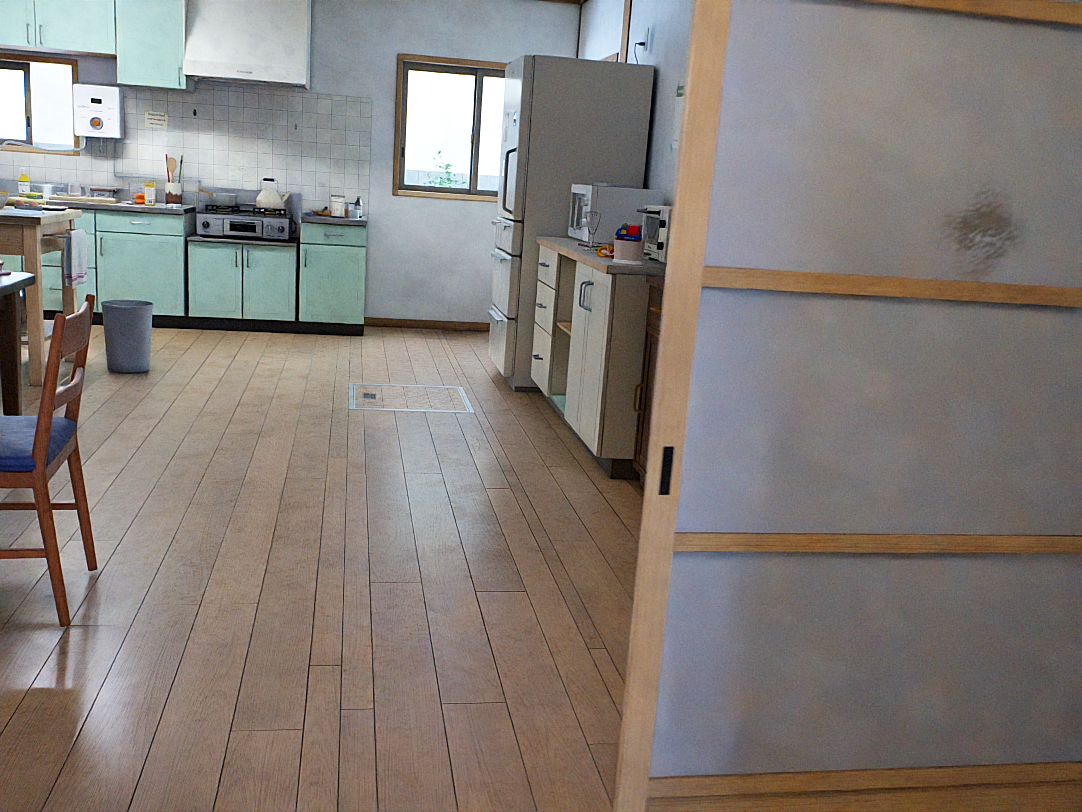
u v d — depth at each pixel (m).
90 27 6.795
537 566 3.293
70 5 6.745
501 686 2.515
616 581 3.216
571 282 5.246
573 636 2.807
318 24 7.370
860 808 1.687
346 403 5.330
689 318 1.431
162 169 7.409
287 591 2.963
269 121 7.458
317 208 7.658
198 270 7.084
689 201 1.392
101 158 7.322
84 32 6.796
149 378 5.576
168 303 7.101
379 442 4.627
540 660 2.654
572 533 3.623
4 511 3.433
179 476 3.937
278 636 2.681
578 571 3.275
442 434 4.847
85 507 2.927
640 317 4.162
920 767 1.689
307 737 2.222
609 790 2.108
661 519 1.495
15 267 6.878
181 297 7.108
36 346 5.166
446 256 7.915
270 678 2.462
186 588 2.934
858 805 1.685
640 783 1.594
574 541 3.544
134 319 5.597
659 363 1.448
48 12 6.732
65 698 2.307
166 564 3.093
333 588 3.007
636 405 4.248
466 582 3.122
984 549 1.606
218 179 7.491
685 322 1.431
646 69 5.614
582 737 2.302
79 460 2.896
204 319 7.219
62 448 2.686
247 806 1.971
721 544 1.524
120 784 2.010
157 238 6.991
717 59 1.354
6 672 2.400
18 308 3.629
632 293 4.133
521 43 7.642
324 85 7.473
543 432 5.026
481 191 7.879
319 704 2.360
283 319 7.263
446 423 5.064
